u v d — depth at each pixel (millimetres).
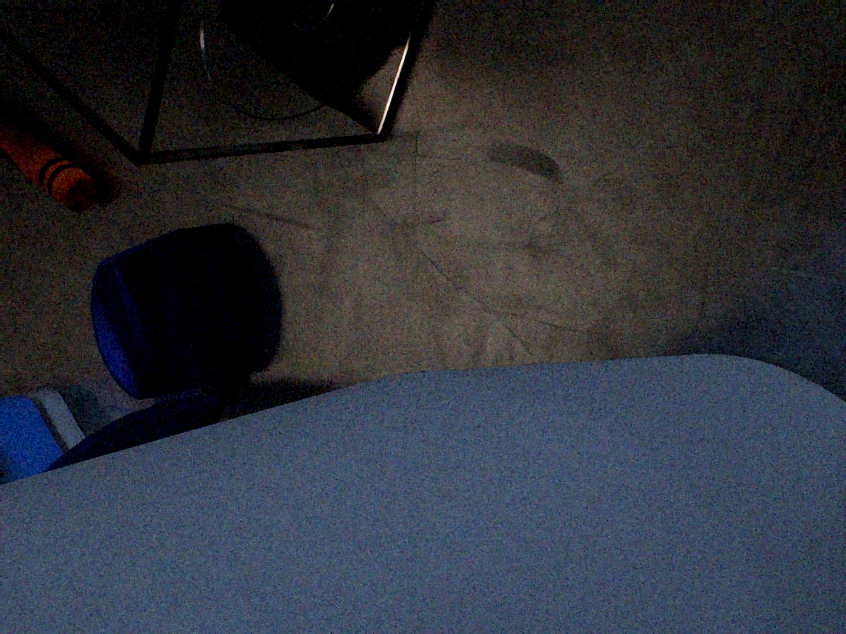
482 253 277
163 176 364
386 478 130
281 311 335
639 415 165
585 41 245
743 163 225
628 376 186
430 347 295
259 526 116
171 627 100
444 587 115
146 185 372
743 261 229
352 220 307
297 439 138
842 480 184
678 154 235
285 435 139
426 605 112
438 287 289
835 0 207
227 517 117
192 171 353
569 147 253
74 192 384
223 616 103
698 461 158
